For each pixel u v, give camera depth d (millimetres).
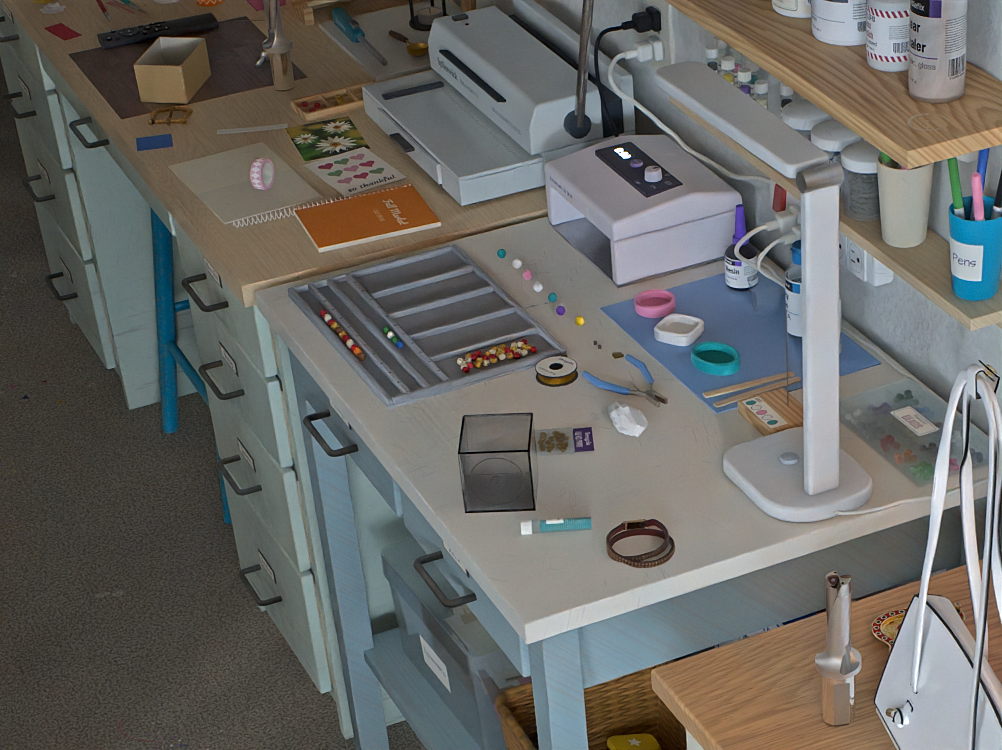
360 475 3204
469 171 3079
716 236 2926
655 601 2403
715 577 2423
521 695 2920
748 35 2484
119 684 3574
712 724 2199
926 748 2082
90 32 3644
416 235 3039
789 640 2301
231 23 3648
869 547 2547
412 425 2656
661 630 2473
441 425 2654
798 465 2517
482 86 3156
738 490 2521
